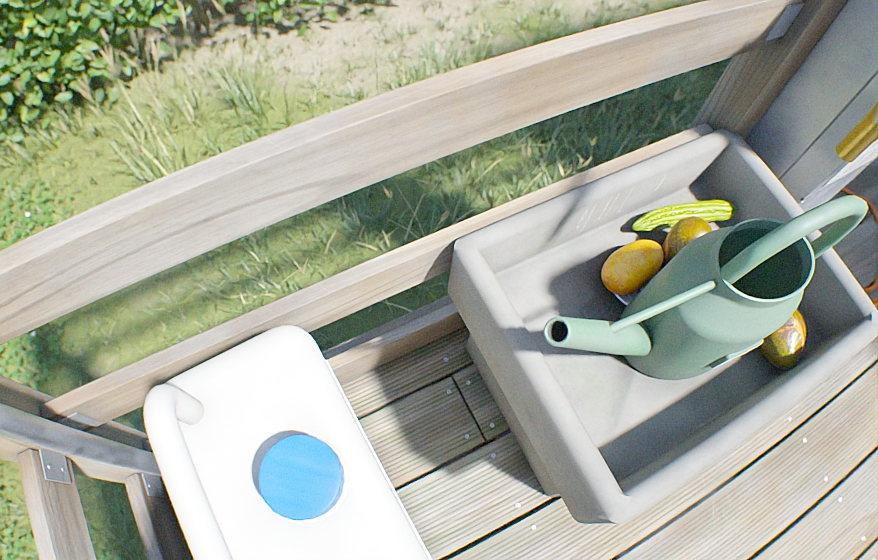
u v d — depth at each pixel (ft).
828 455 3.045
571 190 2.280
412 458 3.062
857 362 3.321
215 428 1.572
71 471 2.034
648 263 2.309
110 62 4.697
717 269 1.682
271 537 1.443
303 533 1.450
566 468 1.920
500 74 1.414
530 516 2.926
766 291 2.126
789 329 2.126
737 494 2.959
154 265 1.422
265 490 1.401
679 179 2.545
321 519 1.466
